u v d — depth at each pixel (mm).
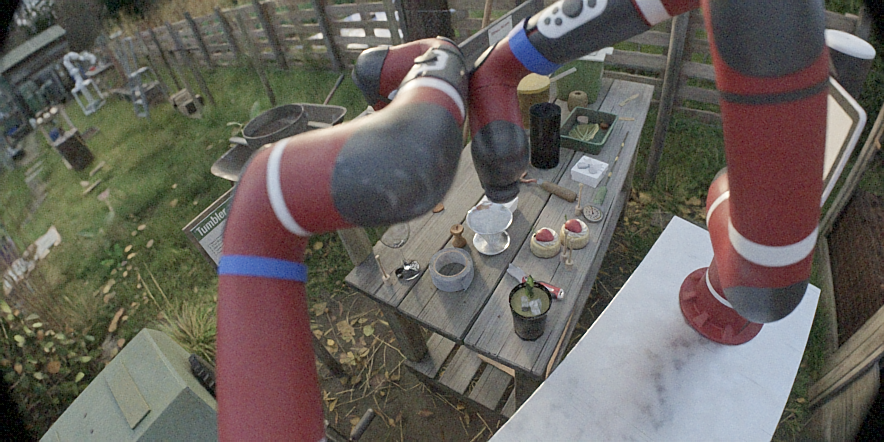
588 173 1123
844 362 979
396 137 311
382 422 1475
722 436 545
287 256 369
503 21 1319
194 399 556
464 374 1324
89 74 6437
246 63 5520
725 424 559
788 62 226
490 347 808
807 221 299
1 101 7614
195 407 552
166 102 5016
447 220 1127
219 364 309
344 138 327
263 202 339
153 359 604
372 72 658
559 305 855
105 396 548
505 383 1273
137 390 551
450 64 494
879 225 1137
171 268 2372
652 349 706
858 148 1979
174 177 3358
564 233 879
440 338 1451
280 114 2324
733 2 232
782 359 611
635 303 792
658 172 2326
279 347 319
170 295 2201
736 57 254
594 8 423
